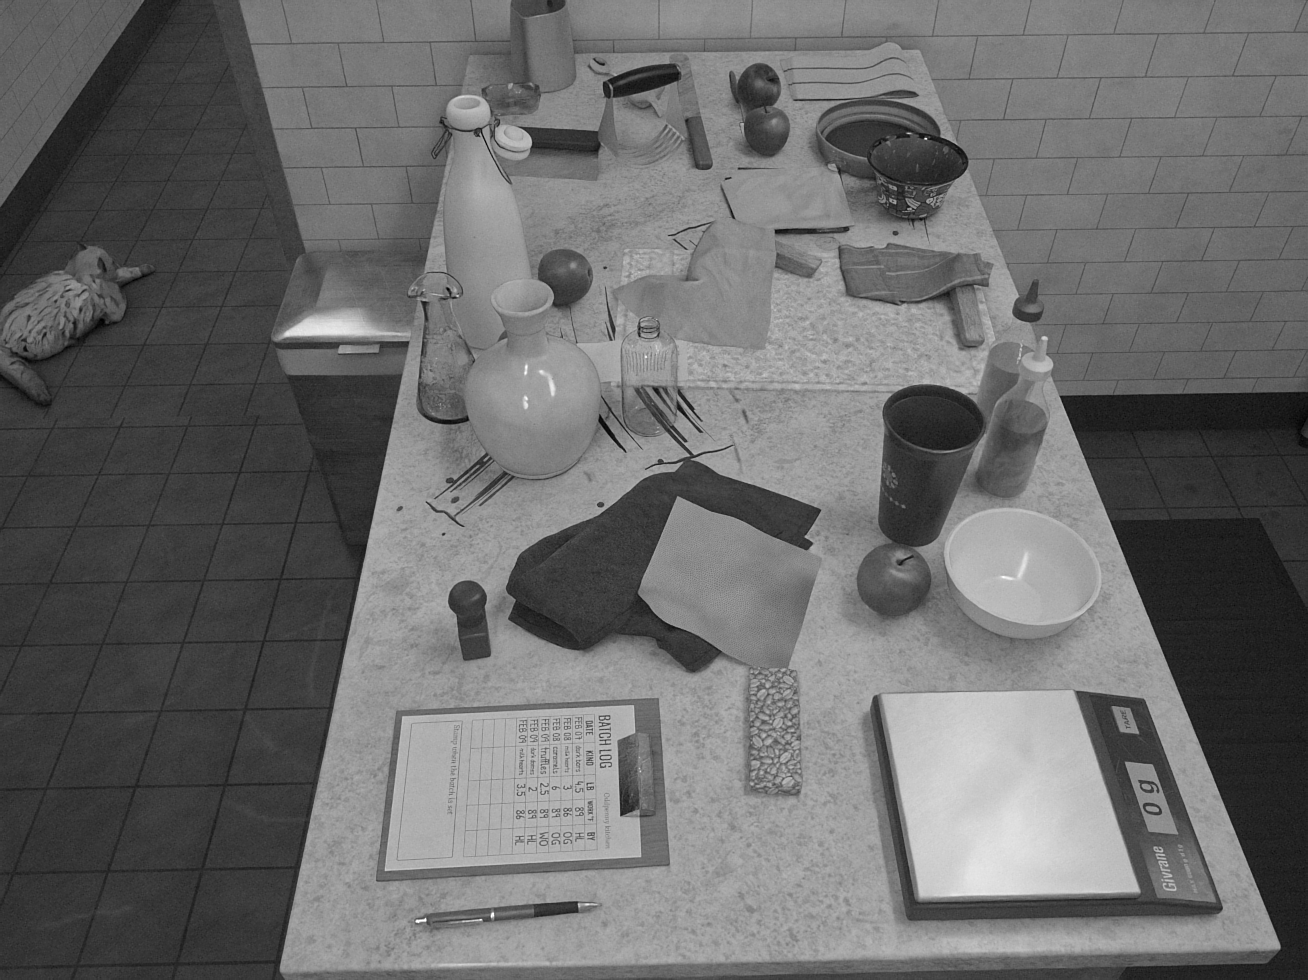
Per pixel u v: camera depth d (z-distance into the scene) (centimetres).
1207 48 192.8
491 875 89.5
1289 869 183.7
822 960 85.0
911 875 85.9
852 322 137.7
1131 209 215.1
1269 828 188.8
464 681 102.1
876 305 140.1
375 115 198.2
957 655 104.0
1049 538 108.2
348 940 85.9
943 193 149.7
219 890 182.2
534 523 115.5
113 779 196.0
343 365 197.5
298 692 208.4
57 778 196.2
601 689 101.5
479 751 96.7
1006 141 204.4
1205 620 218.8
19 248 307.6
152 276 298.5
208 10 412.5
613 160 164.9
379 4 184.5
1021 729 94.4
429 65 192.0
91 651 214.8
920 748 93.2
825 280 143.6
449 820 92.3
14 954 175.1
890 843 91.3
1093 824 88.5
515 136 121.9
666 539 110.2
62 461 250.4
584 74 183.5
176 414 261.1
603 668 103.1
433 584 109.9
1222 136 204.6
